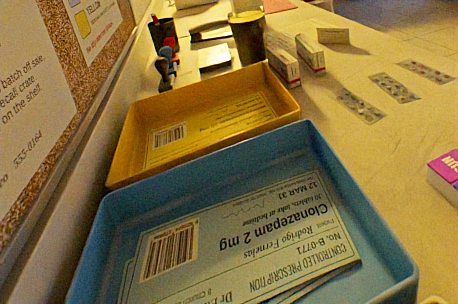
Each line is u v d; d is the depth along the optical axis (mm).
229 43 765
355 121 388
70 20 352
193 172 308
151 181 296
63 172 262
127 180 301
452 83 440
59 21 326
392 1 3845
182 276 239
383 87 455
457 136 340
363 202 242
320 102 442
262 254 244
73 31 355
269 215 274
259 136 327
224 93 500
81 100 333
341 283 220
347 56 580
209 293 225
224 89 500
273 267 234
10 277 195
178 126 431
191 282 234
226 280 231
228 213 283
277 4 1093
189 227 276
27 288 197
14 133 218
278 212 275
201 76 597
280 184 304
